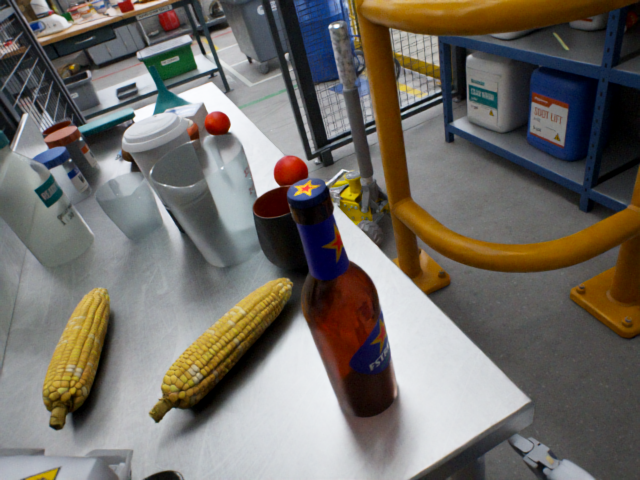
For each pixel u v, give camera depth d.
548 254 1.171
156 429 0.433
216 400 0.443
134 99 3.888
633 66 1.434
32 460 0.246
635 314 1.379
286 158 0.706
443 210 2.054
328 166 2.626
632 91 1.894
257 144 0.899
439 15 0.893
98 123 1.118
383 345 0.349
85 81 3.789
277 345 0.480
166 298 0.585
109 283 0.641
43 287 0.672
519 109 2.164
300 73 2.351
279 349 0.475
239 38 4.447
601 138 1.622
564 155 1.903
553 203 1.917
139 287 0.617
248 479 0.374
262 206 0.557
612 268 1.538
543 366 1.352
